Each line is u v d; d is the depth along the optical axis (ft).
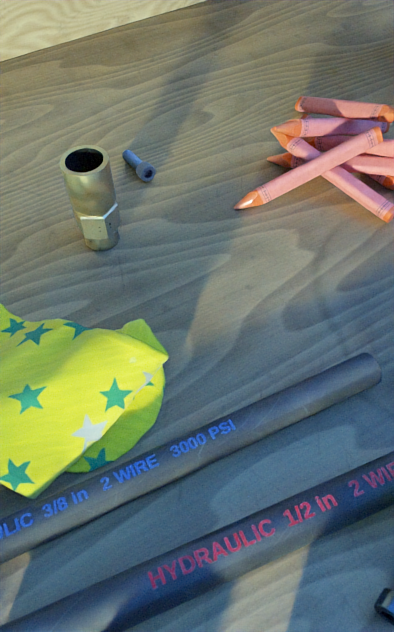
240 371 0.983
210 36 1.667
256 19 1.718
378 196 1.172
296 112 1.428
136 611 0.714
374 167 1.203
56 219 1.226
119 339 0.913
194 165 1.318
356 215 1.202
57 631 0.695
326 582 0.778
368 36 1.637
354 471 0.813
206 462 0.852
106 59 1.610
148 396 0.930
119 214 1.127
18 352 0.942
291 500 0.790
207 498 0.853
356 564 0.791
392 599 0.725
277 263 1.129
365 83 1.495
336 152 1.165
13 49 1.612
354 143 1.160
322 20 1.701
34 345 0.948
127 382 0.884
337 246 1.151
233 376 0.978
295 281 1.100
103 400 0.877
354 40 1.626
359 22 1.686
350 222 1.190
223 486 0.863
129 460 0.848
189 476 0.874
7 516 0.804
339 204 1.224
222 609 0.763
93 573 0.795
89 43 1.667
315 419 0.924
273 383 0.967
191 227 1.197
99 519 0.840
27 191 1.284
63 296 1.097
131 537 0.823
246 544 0.747
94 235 1.121
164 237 1.182
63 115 1.455
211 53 1.610
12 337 1.018
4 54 1.609
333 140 1.271
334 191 1.249
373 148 1.213
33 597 0.780
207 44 1.641
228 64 1.573
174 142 1.372
